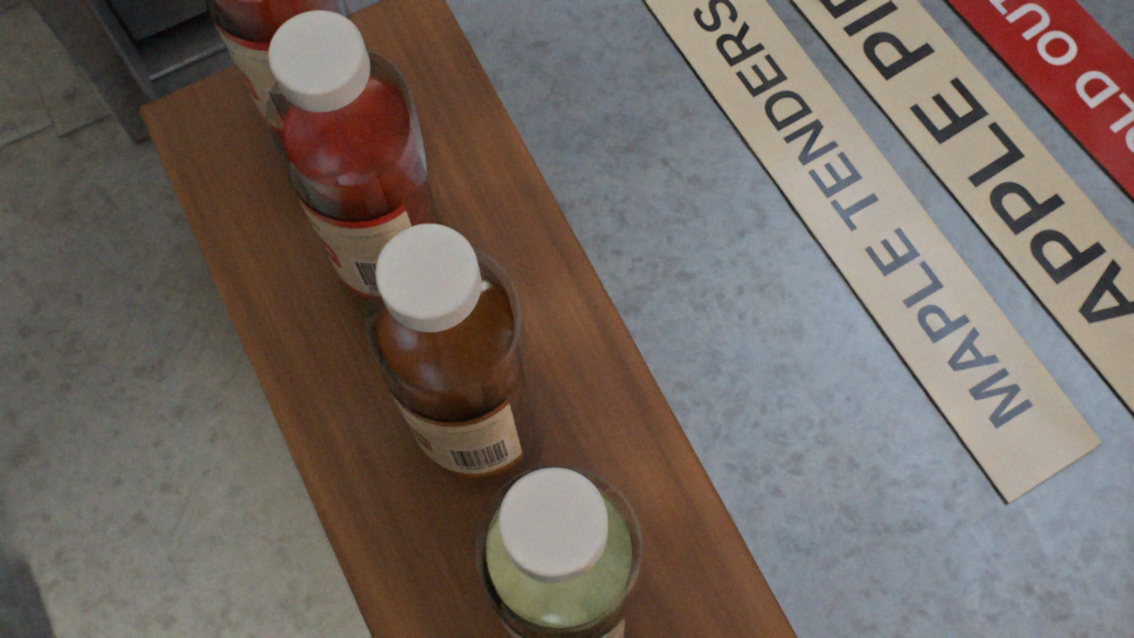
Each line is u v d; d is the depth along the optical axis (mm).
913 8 678
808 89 663
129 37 671
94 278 639
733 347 620
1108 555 583
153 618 582
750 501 595
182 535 595
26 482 605
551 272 569
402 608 521
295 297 567
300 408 550
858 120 660
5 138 666
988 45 671
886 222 637
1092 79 662
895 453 601
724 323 624
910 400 609
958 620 575
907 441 603
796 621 576
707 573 523
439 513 534
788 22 680
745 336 622
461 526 532
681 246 638
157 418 614
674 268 634
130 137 657
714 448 604
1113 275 625
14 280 639
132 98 630
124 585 588
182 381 620
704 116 662
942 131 653
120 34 629
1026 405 604
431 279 371
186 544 593
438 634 517
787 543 588
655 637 515
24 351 626
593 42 678
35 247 645
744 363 617
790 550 587
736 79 666
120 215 650
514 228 576
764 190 647
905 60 667
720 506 532
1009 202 639
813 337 621
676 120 662
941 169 646
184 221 648
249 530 595
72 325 630
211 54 682
